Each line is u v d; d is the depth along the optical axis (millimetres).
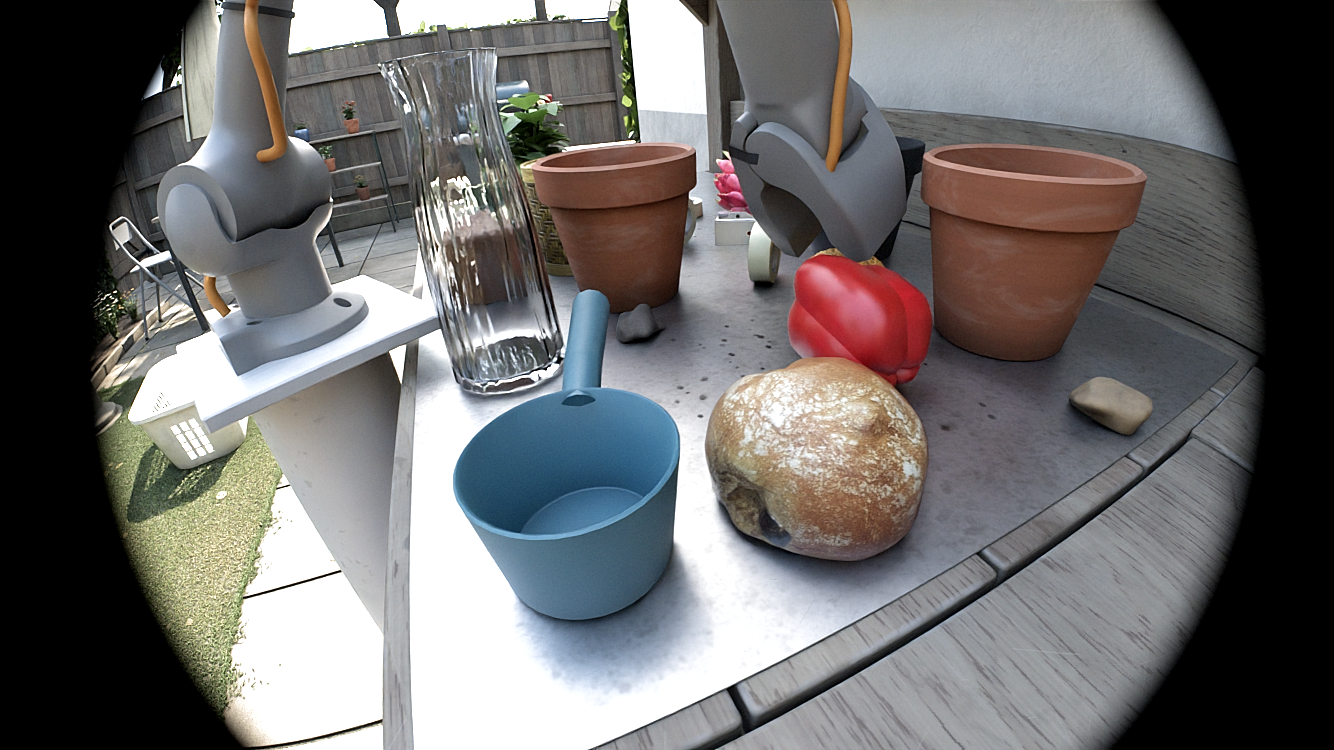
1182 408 264
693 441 279
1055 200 255
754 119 329
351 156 4571
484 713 159
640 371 349
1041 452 248
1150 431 251
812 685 164
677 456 185
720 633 181
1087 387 270
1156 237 364
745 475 207
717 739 153
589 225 389
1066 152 333
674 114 1259
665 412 208
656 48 1255
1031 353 319
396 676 171
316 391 340
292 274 329
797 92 298
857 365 228
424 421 314
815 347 294
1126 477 227
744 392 222
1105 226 257
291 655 1022
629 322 390
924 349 277
